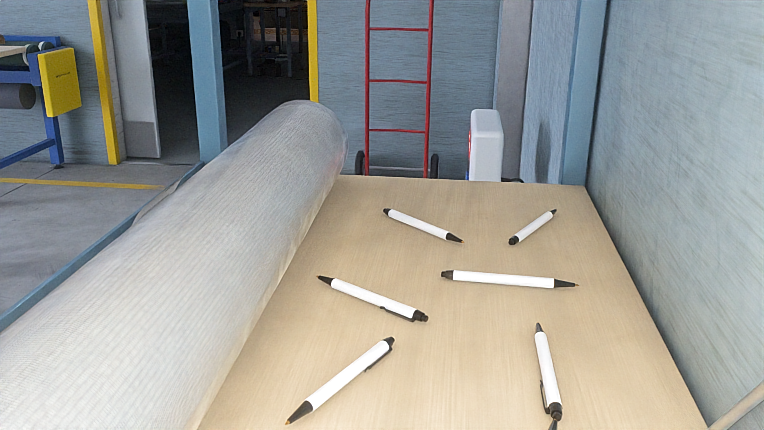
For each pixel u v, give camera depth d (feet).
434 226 2.766
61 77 13.305
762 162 1.481
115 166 14.687
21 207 12.270
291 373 1.844
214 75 3.428
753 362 1.475
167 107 20.368
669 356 1.944
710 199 1.770
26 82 13.184
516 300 2.251
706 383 1.734
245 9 24.832
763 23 1.511
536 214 3.007
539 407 1.717
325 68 13.530
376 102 13.648
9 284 9.427
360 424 1.647
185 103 20.940
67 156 14.833
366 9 12.399
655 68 2.331
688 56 1.999
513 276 2.343
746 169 1.560
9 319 2.060
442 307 2.201
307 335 2.029
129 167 14.630
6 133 14.811
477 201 3.158
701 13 1.908
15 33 14.011
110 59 14.285
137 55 14.435
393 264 2.503
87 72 14.123
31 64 12.804
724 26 1.735
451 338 2.022
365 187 3.331
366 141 13.253
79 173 14.194
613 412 1.701
